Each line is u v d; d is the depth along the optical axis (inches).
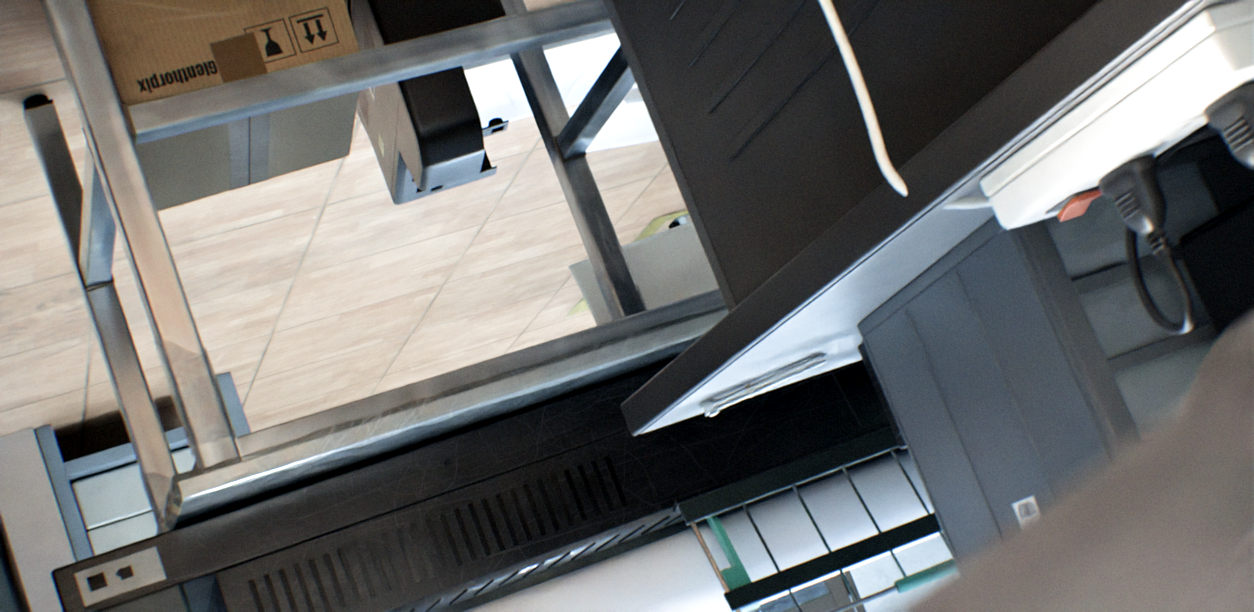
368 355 175.75
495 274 163.22
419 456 73.01
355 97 81.61
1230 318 41.00
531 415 74.61
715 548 75.13
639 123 131.33
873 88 50.41
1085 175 36.12
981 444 49.26
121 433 168.20
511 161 131.42
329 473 72.52
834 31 42.04
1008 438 47.65
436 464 73.08
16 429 152.21
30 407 147.07
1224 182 45.44
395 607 71.03
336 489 71.83
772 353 53.95
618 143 130.55
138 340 139.96
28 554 149.93
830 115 52.93
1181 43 32.42
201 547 69.96
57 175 88.85
